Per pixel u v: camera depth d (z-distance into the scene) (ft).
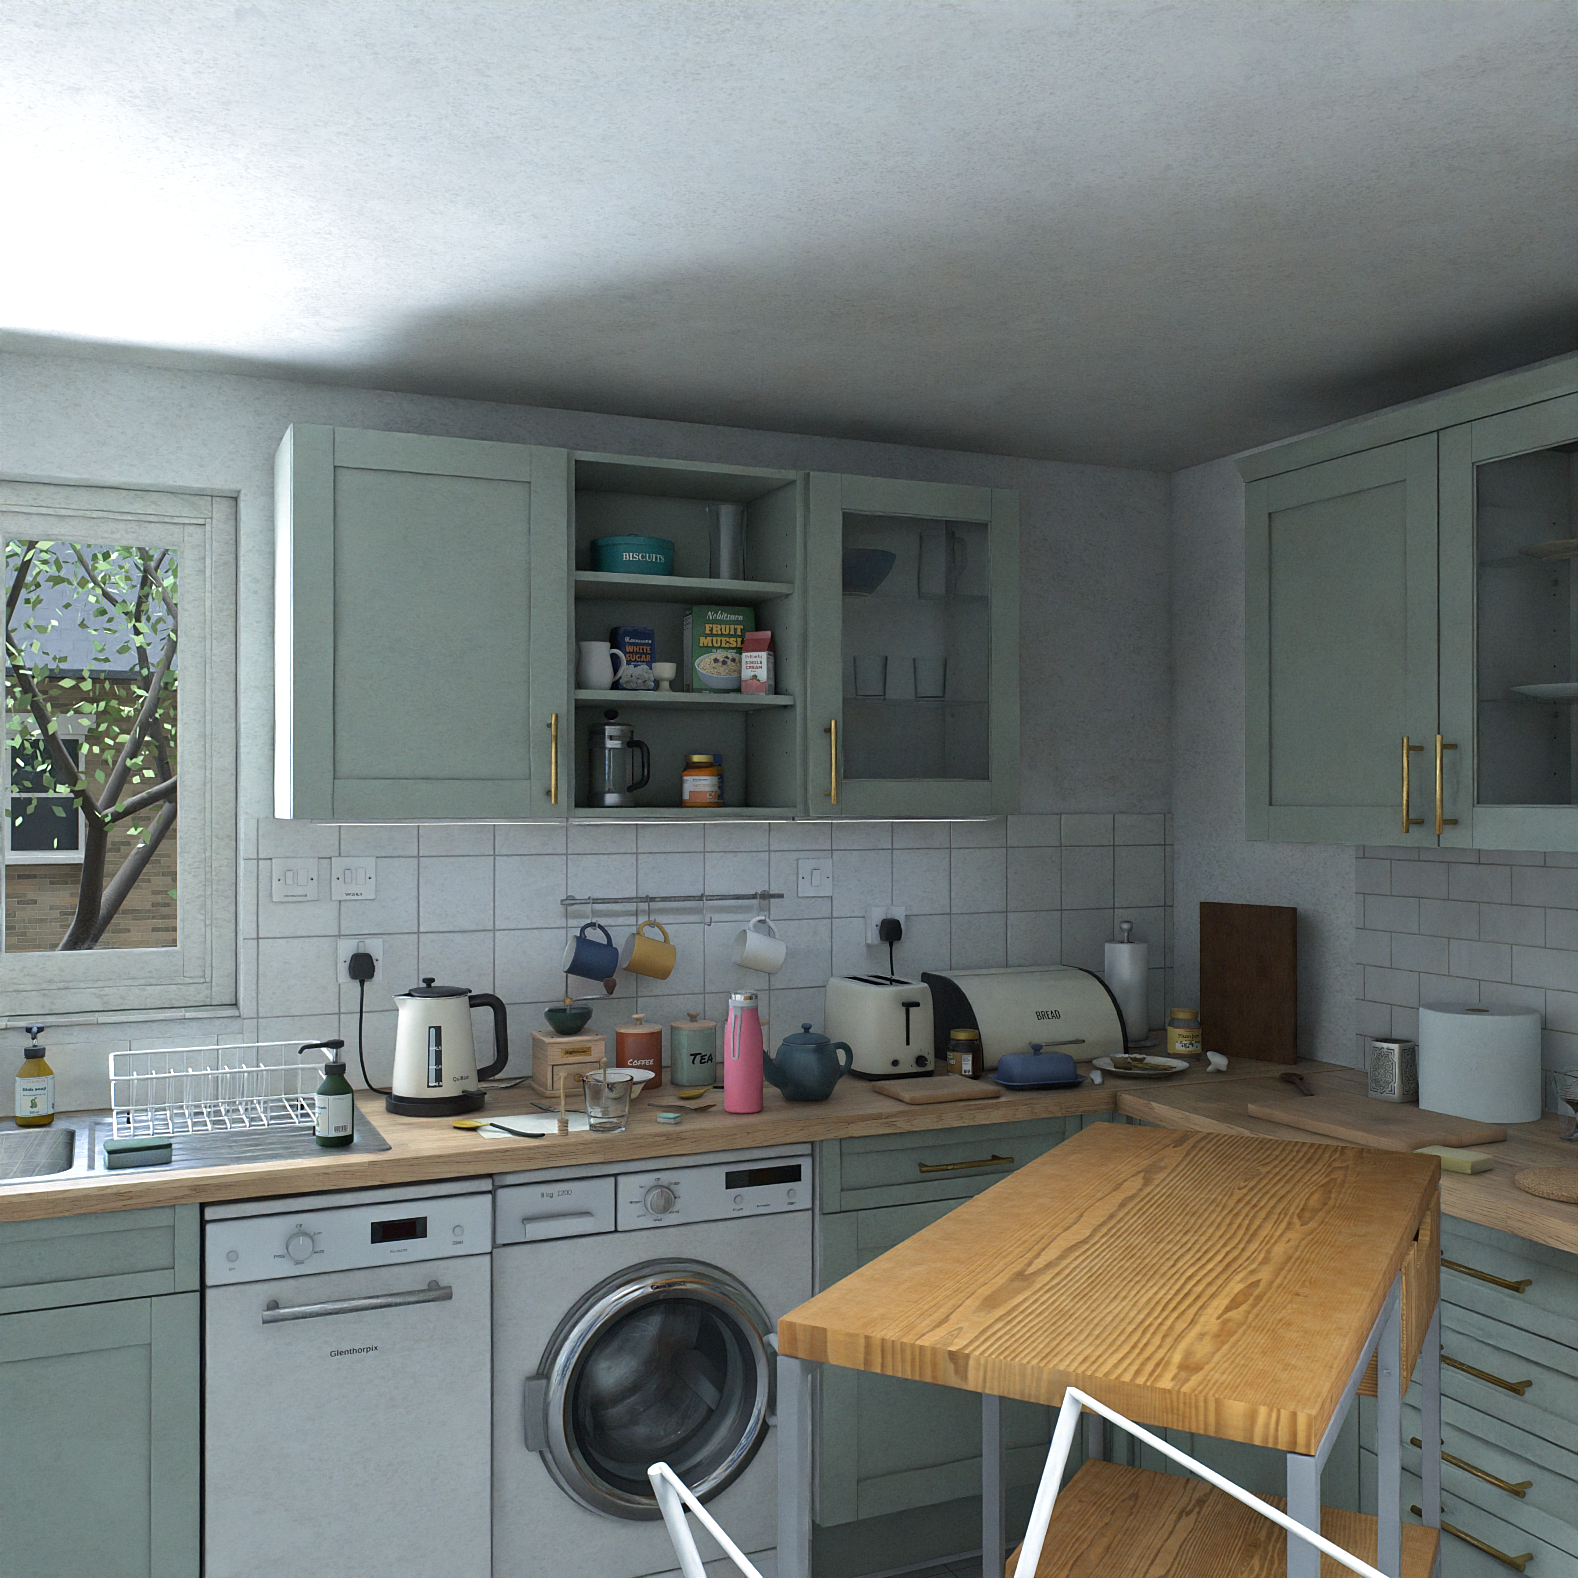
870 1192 9.445
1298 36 5.427
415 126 6.152
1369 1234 5.858
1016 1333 4.772
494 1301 8.598
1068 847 12.274
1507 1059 9.012
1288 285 8.066
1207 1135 7.582
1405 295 8.228
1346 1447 8.321
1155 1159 7.077
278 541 9.580
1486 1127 8.562
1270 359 9.428
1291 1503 4.170
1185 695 12.556
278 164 6.520
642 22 5.327
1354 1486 8.267
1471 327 8.788
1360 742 9.381
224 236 7.356
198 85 5.797
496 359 9.421
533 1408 8.585
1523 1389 7.145
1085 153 6.412
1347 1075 10.568
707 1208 9.102
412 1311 8.279
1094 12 5.261
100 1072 9.412
